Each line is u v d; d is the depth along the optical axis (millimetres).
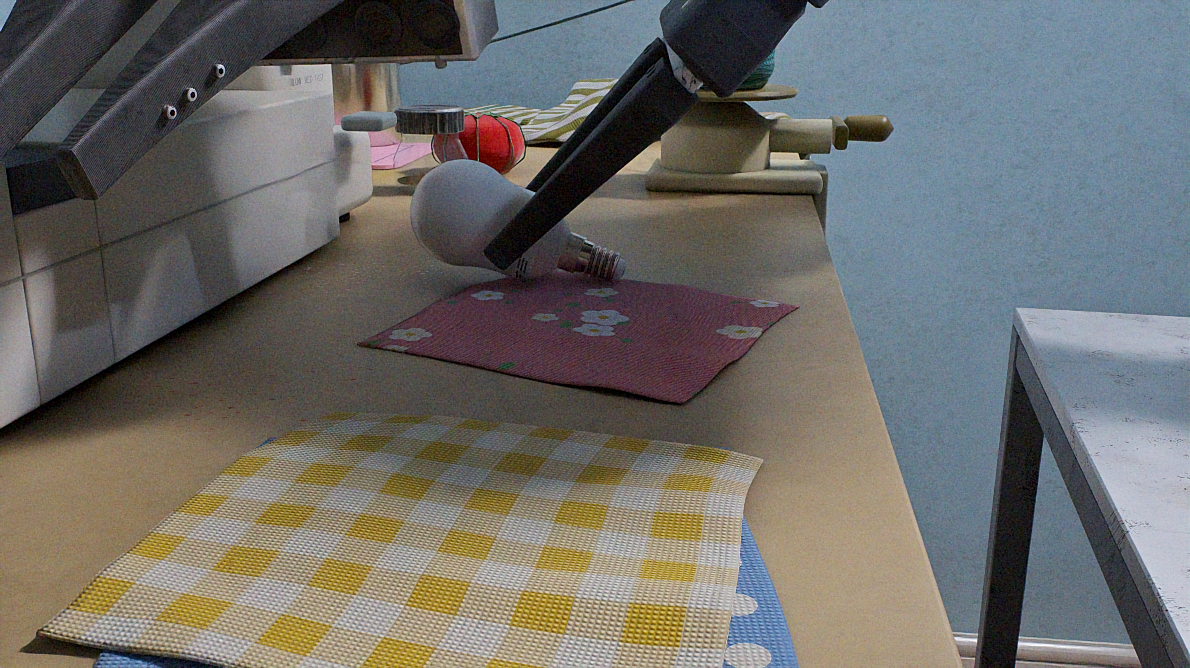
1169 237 1251
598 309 431
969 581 1400
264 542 243
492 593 220
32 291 305
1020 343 1009
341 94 874
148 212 363
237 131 424
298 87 556
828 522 256
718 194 696
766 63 693
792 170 713
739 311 429
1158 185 1237
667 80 395
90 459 291
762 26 390
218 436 306
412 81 1314
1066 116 1230
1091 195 1250
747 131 696
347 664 198
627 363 365
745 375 357
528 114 1076
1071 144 1237
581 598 217
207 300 405
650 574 227
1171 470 682
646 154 879
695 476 274
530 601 217
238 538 245
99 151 211
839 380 353
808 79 1254
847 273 1310
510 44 1287
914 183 1271
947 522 1382
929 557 1398
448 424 311
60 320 318
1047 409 859
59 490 272
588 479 275
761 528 253
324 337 397
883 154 1267
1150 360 893
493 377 355
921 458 1363
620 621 210
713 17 383
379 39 336
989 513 1371
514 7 1274
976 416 1339
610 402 333
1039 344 934
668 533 247
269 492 267
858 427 314
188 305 392
